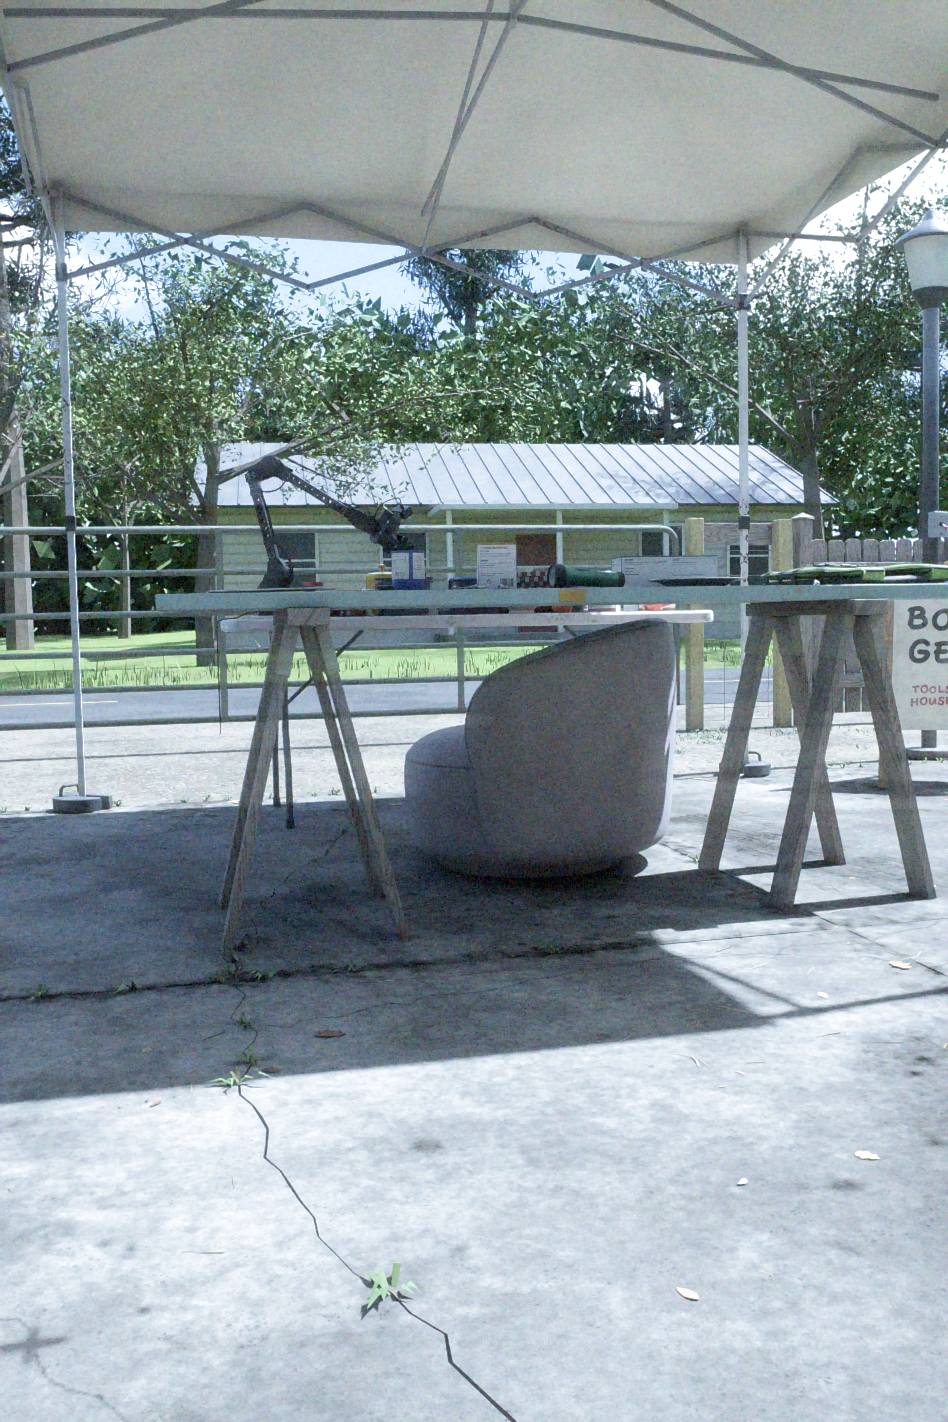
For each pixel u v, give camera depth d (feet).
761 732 23.917
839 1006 7.153
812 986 7.552
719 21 12.632
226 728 27.241
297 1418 3.509
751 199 16.232
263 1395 3.619
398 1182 5.019
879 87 12.286
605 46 13.744
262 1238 4.571
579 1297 4.128
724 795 10.914
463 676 23.368
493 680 10.222
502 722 10.197
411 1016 7.147
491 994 7.539
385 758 20.686
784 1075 6.099
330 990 7.682
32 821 14.602
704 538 24.566
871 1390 3.575
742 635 17.448
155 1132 5.554
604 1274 4.272
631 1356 3.783
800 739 11.244
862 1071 6.124
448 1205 4.811
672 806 14.832
